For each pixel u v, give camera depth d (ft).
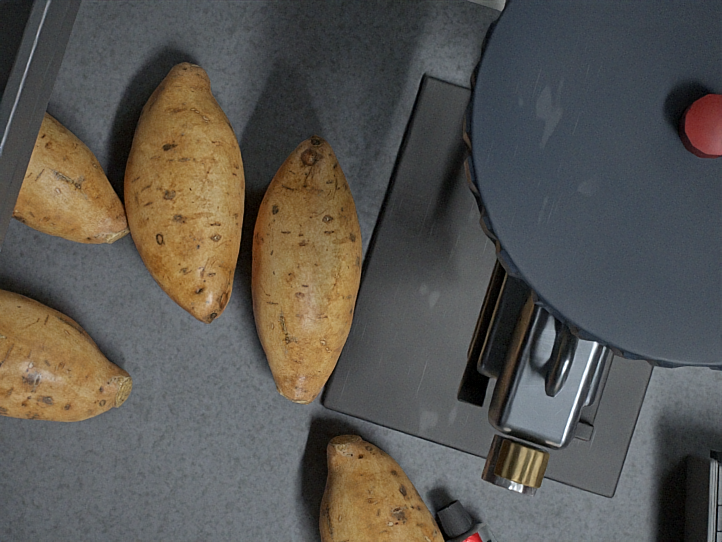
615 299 1.313
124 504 2.637
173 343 2.646
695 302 1.313
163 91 2.560
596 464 2.624
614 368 2.629
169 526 2.636
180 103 2.541
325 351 2.519
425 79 2.647
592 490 2.623
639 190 1.316
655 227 1.315
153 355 2.645
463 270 2.634
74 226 2.534
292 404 2.643
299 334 2.488
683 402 2.644
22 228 2.651
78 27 2.662
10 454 2.639
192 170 2.499
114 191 2.576
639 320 1.312
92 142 2.656
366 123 2.658
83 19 2.663
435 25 2.663
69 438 2.640
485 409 2.626
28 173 2.483
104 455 2.640
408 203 2.637
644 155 1.317
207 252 2.494
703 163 1.317
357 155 2.656
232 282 2.536
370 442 2.641
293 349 2.502
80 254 2.650
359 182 2.654
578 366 1.826
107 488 2.638
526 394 1.833
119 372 2.565
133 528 2.636
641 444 2.641
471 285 2.633
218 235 2.503
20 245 2.650
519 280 1.363
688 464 2.624
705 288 1.313
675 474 2.640
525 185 1.316
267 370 2.644
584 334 1.317
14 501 2.637
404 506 2.509
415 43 2.662
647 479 2.639
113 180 2.654
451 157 2.640
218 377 2.644
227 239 2.513
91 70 2.660
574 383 1.829
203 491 2.638
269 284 2.490
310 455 2.640
